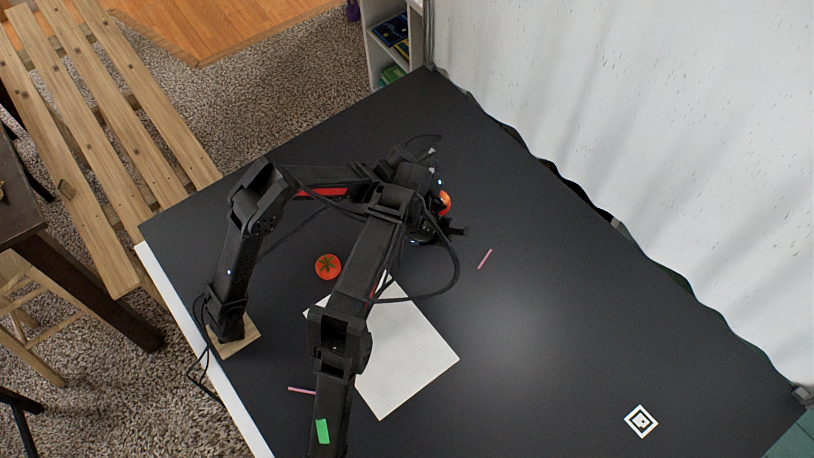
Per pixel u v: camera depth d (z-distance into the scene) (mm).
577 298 1259
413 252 1332
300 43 3032
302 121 2750
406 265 1315
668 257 1263
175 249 1358
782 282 1034
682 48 943
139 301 2288
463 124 1527
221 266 1075
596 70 1129
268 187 987
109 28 2199
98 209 1765
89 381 2126
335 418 900
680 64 966
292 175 972
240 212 973
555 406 1142
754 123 901
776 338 1134
